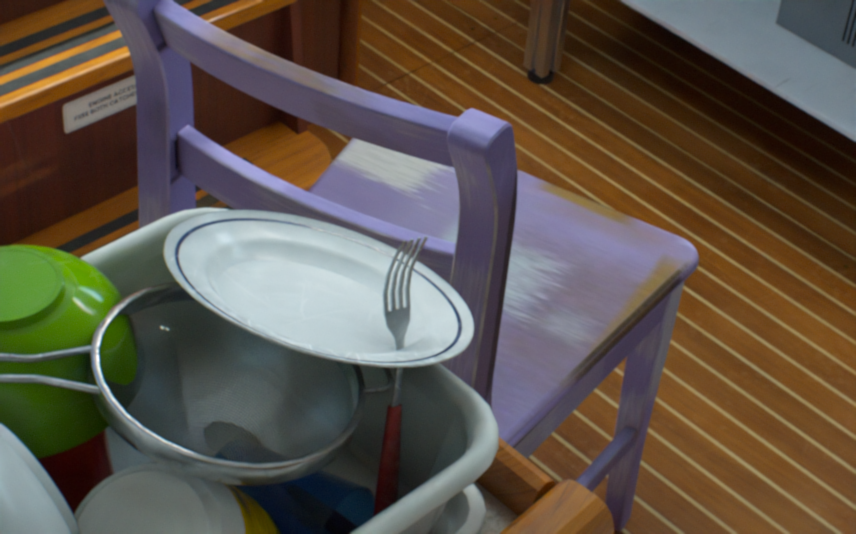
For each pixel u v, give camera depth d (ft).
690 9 9.400
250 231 3.562
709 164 9.588
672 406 8.049
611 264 6.469
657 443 7.849
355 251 3.649
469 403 3.372
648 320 6.454
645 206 9.224
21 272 3.193
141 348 3.310
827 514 7.621
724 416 8.034
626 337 6.316
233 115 7.747
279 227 3.621
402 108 4.551
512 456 3.580
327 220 4.961
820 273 8.941
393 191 6.671
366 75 9.903
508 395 5.863
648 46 10.476
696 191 9.379
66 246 7.148
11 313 3.106
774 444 7.926
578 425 7.884
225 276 3.408
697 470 7.744
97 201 7.374
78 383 3.049
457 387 3.398
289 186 5.025
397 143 4.637
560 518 3.432
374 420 3.580
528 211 6.666
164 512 3.001
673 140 9.731
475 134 4.423
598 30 10.556
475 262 4.818
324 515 3.459
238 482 3.027
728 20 9.353
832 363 8.405
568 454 7.734
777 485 7.726
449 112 9.706
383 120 4.563
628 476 7.136
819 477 7.793
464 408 3.376
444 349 3.324
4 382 3.006
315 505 3.474
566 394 5.957
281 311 3.346
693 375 8.230
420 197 6.661
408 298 3.376
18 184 6.979
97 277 3.289
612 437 7.848
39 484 2.812
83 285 3.232
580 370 6.011
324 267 3.603
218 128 7.717
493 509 3.600
